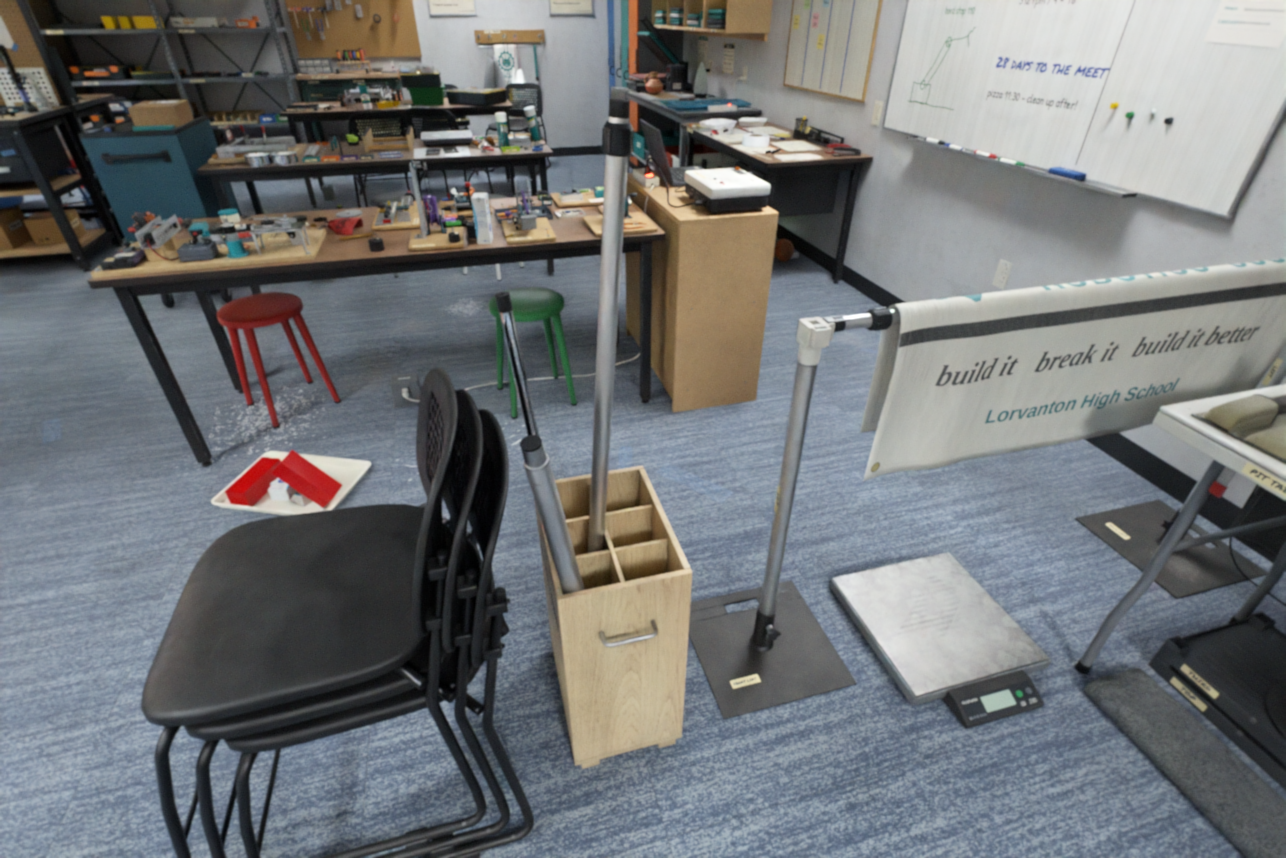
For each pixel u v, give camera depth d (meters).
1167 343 1.439
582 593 1.115
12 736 1.482
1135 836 1.301
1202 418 1.246
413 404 2.720
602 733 1.362
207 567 1.173
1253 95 1.805
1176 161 2.022
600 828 1.314
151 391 2.821
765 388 2.838
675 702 1.373
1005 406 1.411
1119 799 1.361
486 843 1.268
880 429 1.335
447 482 1.285
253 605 1.092
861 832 1.307
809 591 1.849
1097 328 1.351
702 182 2.289
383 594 1.117
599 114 7.181
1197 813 1.338
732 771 1.412
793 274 4.056
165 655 1.019
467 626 1.009
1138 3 2.061
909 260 3.337
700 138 4.298
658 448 2.451
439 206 2.614
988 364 1.321
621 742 1.401
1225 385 1.578
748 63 4.742
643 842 1.292
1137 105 2.111
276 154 3.300
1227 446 1.188
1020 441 1.488
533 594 1.840
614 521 1.336
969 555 1.970
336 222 2.274
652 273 2.659
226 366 2.720
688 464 2.365
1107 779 1.397
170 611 1.789
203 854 1.275
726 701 1.549
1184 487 2.158
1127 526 2.070
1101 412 1.509
